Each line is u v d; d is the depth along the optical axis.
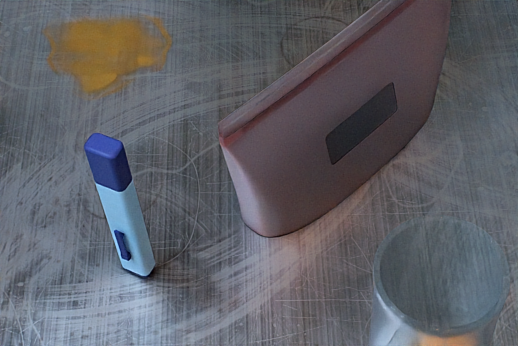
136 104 0.848
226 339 0.713
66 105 0.851
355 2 0.908
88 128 0.835
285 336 0.713
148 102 0.848
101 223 0.777
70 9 0.919
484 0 0.902
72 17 0.913
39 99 0.856
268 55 0.874
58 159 0.817
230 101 0.845
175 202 0.786
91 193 0.795
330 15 0.899
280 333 0.714
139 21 0.906
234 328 0.718
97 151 0.623
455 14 0.893
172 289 0.740
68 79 0.868
